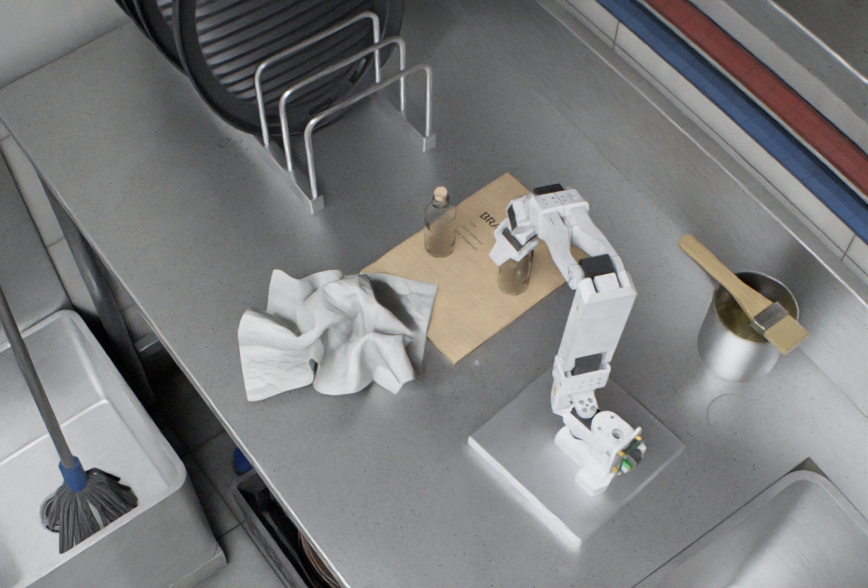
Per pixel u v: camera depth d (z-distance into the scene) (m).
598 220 1.348
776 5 0.657
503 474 1.205
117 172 1.382
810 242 1.164
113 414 2.139
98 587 1.842
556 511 1.177
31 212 1.687
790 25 0.656
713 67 1.149
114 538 1.749
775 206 1.183
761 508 1.211
